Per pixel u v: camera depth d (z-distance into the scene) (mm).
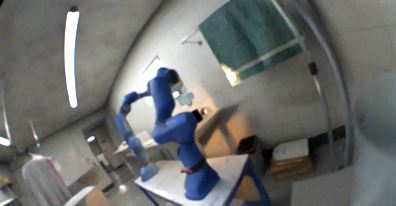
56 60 929
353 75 540
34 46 479
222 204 434
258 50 841
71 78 1369
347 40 440
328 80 832
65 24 675
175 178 829
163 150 2597
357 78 492
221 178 604
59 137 2367
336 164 704
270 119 1275
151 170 1059
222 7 819
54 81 1154
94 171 2899
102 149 5218
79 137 2905
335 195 88
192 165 595
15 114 586
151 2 1268
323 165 816
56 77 1140
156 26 1552
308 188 133
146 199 1854
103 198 890
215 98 1525
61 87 1401
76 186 2250
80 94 2085
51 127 1982
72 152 2569
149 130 2583
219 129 1661
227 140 1661
